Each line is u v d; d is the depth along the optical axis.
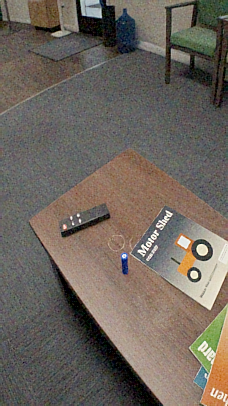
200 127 1.923
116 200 0.881
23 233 1.393
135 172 0.965
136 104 2.215
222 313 0.592
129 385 0.879
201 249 0.724
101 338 1.007
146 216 0.826
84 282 0.695
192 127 1.928
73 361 0.951
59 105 2.334
